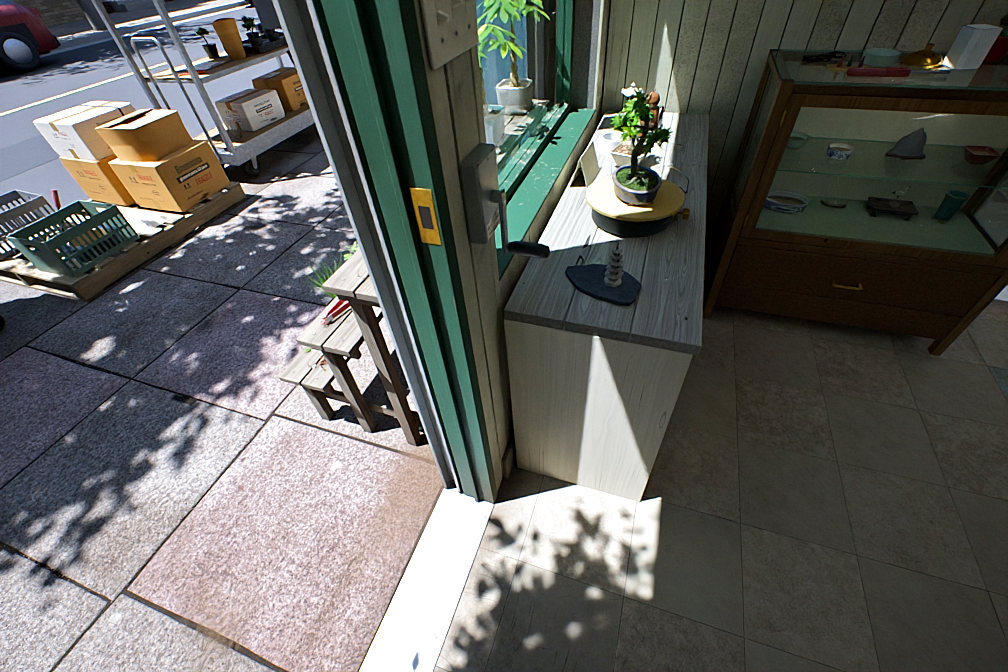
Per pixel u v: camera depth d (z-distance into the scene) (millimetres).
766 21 1522
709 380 1679
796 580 1172
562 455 1311
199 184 2802
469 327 878
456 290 771
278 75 3598
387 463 1509
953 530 1235
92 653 1149
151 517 1417
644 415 1051
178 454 1586
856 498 1319
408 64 516
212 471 1527
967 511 1270
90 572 1302
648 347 895
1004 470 1350
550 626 1133
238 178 3377
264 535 1352
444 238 687
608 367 976
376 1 479
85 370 1936
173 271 2477
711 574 1197
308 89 582
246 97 3316
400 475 1473
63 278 2272
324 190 3119
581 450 1256
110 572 1299
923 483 1338
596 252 1096
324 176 3298
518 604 1174
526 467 1442
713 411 1576
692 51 1651
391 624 1154
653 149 1531
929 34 1410
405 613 1171
